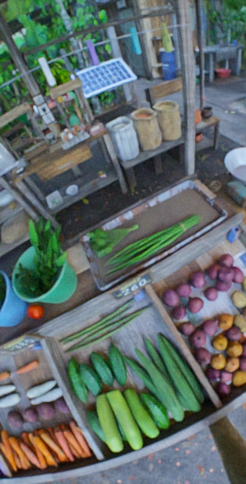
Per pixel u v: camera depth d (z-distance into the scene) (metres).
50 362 0.597
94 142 3.074
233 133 2.451
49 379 0.637
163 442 0.430
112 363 0.604
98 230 0.741
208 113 1.915
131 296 0.734
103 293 0.640
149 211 0.805
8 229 1.906
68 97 2.542
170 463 0.802
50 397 0.575
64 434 0.485
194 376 0.570
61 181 2.648
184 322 0.645
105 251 0.731
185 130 0.693
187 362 0.614
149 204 0.828
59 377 0.573
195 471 0.737
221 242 0.777
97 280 0.688
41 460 0.441
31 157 1.496
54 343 0.681
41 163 1.507
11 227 1.912
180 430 0.449
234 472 0.202
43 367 0.658
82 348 0.678
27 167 1.538
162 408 0.524
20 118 2.742
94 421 0.511
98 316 0.723
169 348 0.619
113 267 0.697
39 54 2.340
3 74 2.467
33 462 0.451
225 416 0.468
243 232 0.716
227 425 0.393
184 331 0.620
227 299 0.682
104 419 0.494
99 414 0.510
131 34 0.361
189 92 0.556
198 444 0.843
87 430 0.488
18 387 0.628
